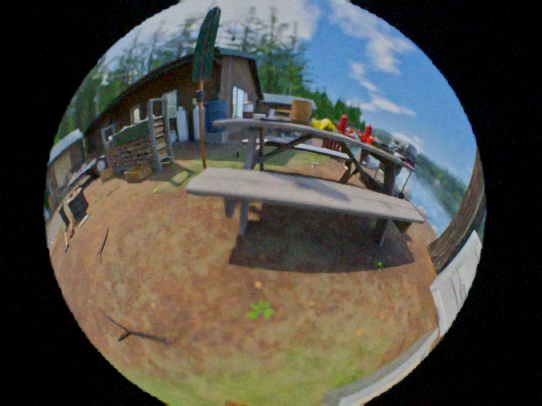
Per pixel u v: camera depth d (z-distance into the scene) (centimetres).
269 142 157.4
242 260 80.9
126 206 105.4
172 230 92.2
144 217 97.7
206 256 79.7
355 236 102.1
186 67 217.8
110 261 52.4
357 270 75.5
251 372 27.8
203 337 40.0
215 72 243.2
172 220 100.6
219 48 141.6
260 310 56.5
